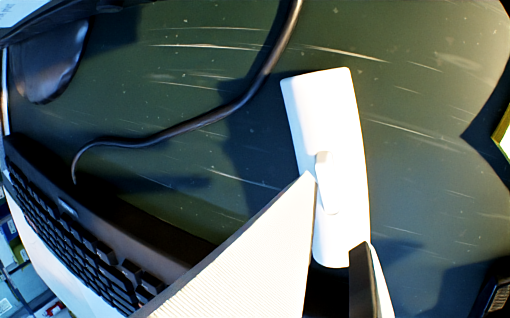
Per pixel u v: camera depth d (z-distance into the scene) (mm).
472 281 93
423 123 92
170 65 135
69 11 82
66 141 207
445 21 73
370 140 104
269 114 120
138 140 158
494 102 72
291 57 108
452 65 78
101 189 195
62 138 210
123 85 154
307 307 117
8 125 289
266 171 130
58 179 196
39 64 172
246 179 136
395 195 106
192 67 130
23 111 251
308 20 100
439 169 93
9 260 2510
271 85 116
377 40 90
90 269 204
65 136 206
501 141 67
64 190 184
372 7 86
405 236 108
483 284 90
